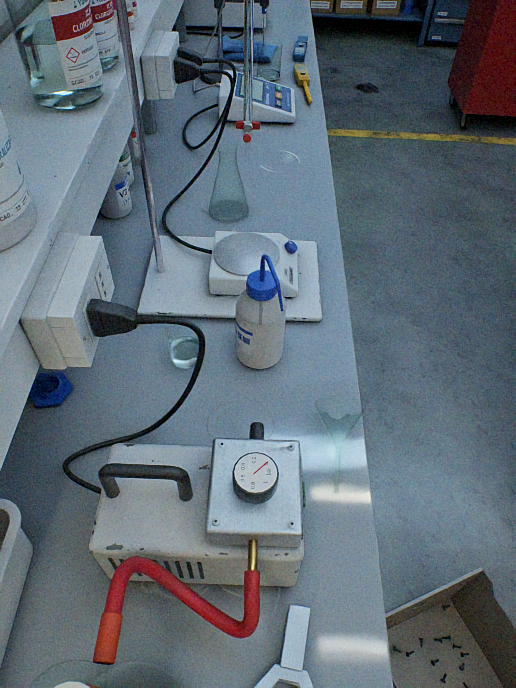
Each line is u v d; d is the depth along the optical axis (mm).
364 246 2388
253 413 722
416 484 1623
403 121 3212
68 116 674
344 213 2552
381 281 2235
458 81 3110
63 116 674
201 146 1193
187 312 827
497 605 1198
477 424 1773
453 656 1306
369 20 4450
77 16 608
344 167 2833
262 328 698
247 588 446
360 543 608
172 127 1249
